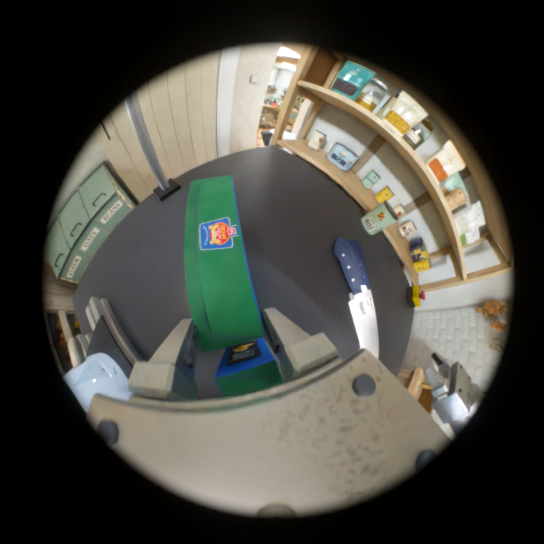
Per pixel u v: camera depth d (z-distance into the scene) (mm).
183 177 195
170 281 154
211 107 349
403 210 409
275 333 51
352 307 235
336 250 247
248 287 63
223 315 56
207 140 671
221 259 62
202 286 56
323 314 217
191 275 56
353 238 296
